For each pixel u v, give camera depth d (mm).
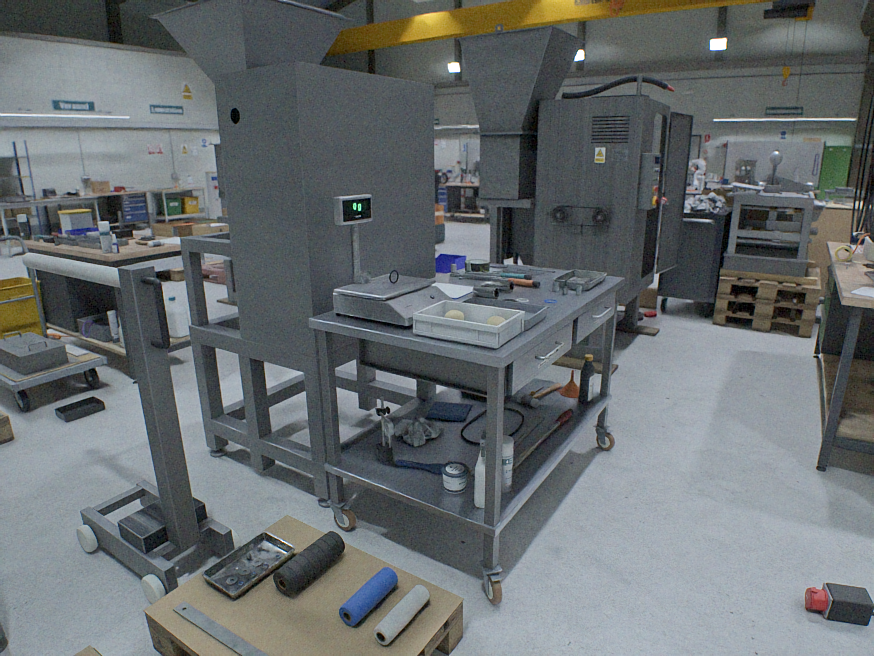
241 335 2412
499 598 1822
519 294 2316
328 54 19594
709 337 4618
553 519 2307
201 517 2055
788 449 2815
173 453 1826
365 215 2072
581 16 14565
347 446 2476
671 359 4122
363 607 1594
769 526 2219
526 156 4113
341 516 2222
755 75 14013
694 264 5052
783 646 1648
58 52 10873
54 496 2452
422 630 1576
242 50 2182
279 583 1703
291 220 2061
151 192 13044
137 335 1681
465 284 2505
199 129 13895
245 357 2437
